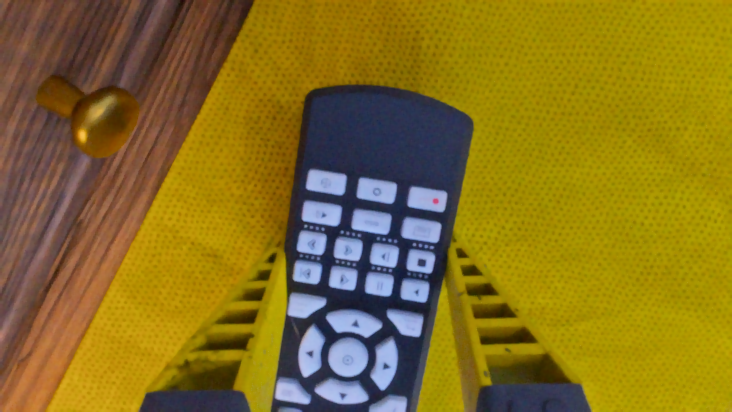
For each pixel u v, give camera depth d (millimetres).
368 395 148
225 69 158
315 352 144
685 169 159
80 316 169
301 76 157
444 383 169
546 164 160
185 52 158
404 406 147
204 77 159
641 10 154
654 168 159
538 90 157
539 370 109
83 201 164
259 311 120
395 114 134
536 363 107
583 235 162
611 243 162
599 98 157
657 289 164
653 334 166
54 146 133
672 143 158
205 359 107
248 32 156
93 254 166
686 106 157
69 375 170
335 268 140
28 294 160
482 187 161
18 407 173
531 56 156
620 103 157
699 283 164
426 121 134
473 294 131
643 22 154
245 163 161
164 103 160
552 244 163
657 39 155
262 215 163
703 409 169
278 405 150
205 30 157
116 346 169
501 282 165
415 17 155
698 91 156
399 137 135
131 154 162
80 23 118
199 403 96
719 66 155
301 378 148
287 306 144
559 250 163
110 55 135
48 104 117
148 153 162
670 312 165
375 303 143
